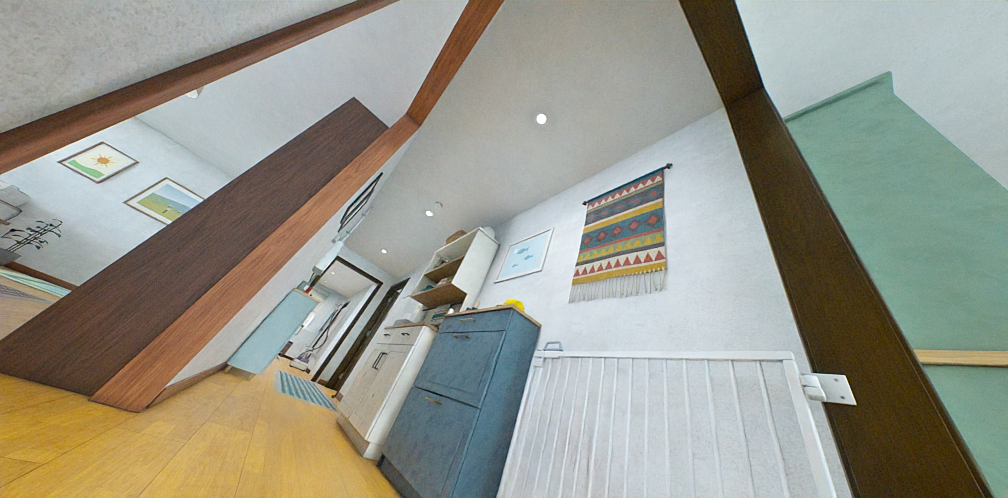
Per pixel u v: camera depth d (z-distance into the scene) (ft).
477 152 7.925
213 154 13.590
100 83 0.679
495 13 4.579
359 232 15.235
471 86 6.414
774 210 2.811
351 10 1.265
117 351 3.307
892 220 2.653
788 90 4.628
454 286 7.493
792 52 4.262
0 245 10.101
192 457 2.743
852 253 2.188
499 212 9.766
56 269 10.726
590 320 4.334
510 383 4.262
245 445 3.521
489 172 8.392
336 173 5.535
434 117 7.454
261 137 10.997
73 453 2.117
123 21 0.633
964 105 4.107
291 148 5.120
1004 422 1.717
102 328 3.280
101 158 12.161
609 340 3.868
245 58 0.941
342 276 23.971
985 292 2.045
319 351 21.432
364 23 6.081
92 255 11.356
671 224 4.319
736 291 3.069
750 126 3.709
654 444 2.768
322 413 7.539
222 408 4.557
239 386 6.632
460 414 3.990
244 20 0.886
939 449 1.450
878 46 3.933
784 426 2.217
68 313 3.159
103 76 0.674
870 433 1.628
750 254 3.198
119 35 0.645
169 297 3.683
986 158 4.485
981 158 4.505
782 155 3.115
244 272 4.100
